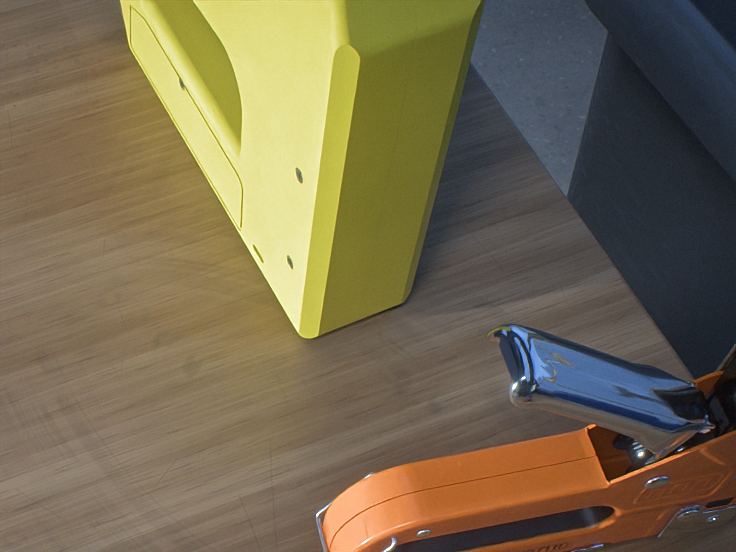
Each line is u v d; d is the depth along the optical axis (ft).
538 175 1.754
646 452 1.272
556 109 5.573
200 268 1.670
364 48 1.163
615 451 1.393
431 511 1.278
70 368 1.589
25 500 1.494
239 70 1.432
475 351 1.603
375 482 1.309
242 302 1.642
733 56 2.525
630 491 1.318
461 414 1.556
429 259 1.678
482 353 1.602
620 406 1.129
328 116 1.240
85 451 1.528
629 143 3.050
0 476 1.510
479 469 1.302
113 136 1.789
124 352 1.602
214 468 1.516
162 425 1.547
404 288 1.584
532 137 5.488
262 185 1.506
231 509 1.488
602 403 1.111
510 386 1.059
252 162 1.510
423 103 1.271
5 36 1.892
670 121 2.850
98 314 1.632
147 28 1.729
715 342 3.034
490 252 1.685
